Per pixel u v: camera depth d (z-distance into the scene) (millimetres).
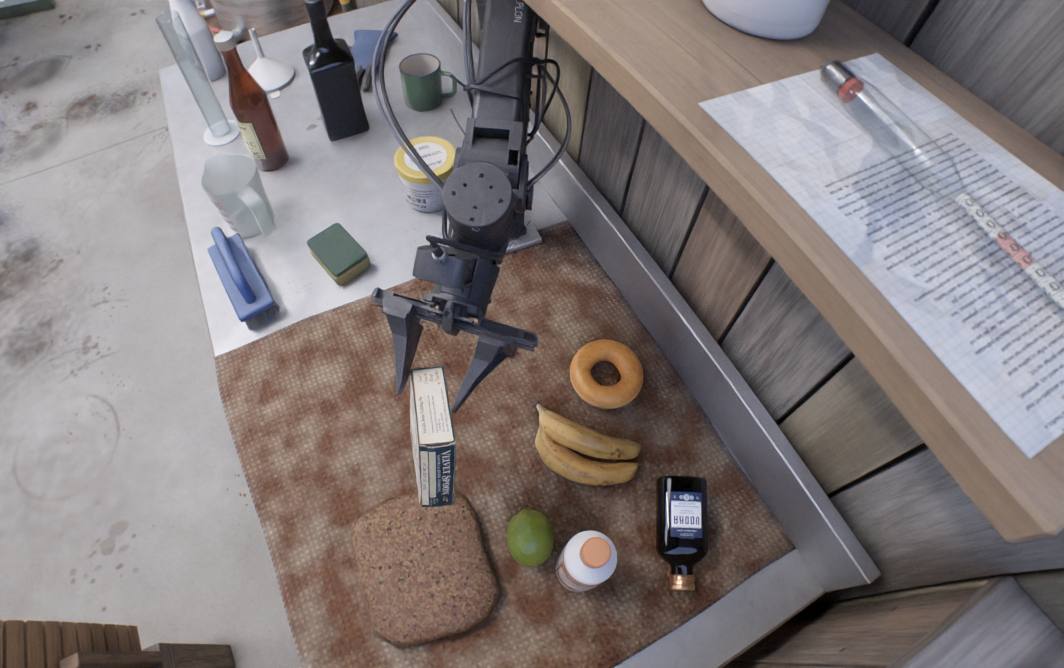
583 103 814
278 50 1219
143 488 1528
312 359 809
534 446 750
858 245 253
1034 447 201
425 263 463
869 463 553
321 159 1025
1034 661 398
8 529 1447
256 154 967
